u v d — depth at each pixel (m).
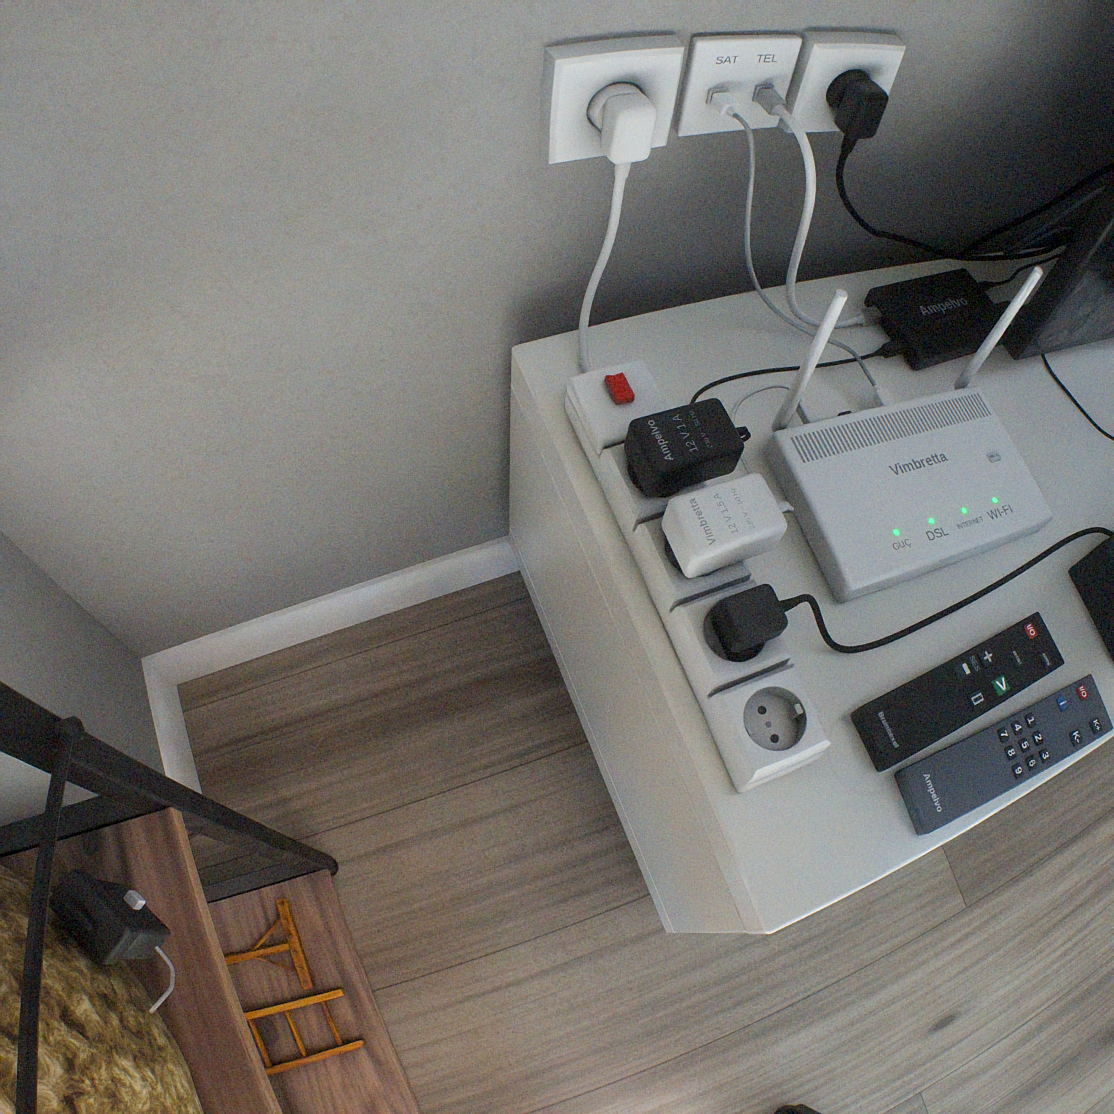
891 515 0.544
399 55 0.383
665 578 0.511
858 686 0.530
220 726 0.950
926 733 0.502
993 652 0.526
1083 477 0.612
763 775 0.475
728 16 0.421
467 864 0.910
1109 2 0.441
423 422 0.720
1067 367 0.661
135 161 0.372
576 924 0.891
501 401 0.736
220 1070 0.375
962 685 0.516
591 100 0.443
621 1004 0.857
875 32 0.456
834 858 0.486
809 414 0.584
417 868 0.905
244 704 0.963
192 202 0.417
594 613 0.639
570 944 0.882
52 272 0.409
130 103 0.336
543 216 0.545
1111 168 0.500
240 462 0.664
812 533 0.552
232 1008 0.391
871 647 0.536
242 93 0.365
